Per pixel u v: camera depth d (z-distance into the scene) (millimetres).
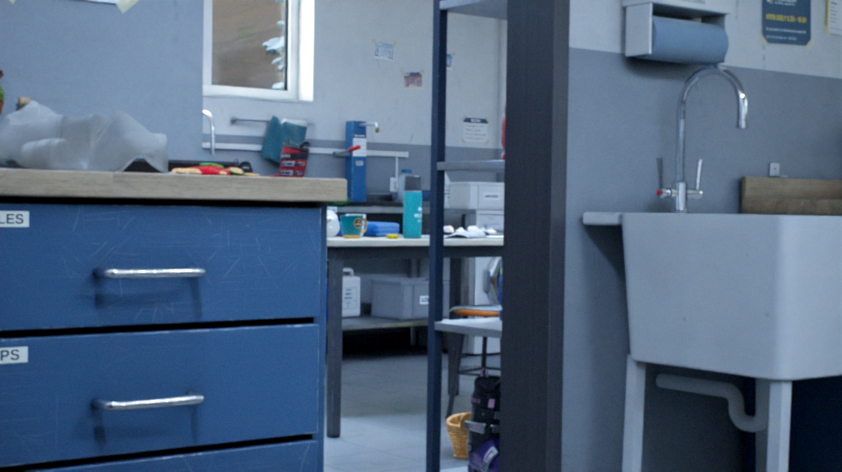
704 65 3327
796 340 2720
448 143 8252
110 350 1528
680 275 2913
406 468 4374
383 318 7541
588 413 3204
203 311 1599
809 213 3327
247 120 7307
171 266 1572
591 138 3183
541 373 3125
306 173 7629
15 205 1456
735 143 3501
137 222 1544
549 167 3101
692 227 2877
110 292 1526
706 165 3435
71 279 1497
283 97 7708
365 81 7860
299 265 1679
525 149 3168
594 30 3179
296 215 1674
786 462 2744
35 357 1475
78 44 1940
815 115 3703
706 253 2850
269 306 1654
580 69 3154
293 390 1679
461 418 4500
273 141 7415
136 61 1996
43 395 1482
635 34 3188
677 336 2931
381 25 7918
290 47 7727
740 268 2779
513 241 3204
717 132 3457
